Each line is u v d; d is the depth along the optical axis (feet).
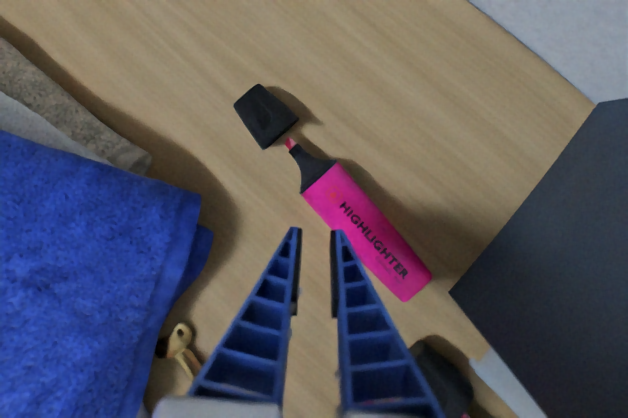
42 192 0.483
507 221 0.607
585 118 0.616
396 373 0.285
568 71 0.626
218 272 0.636
